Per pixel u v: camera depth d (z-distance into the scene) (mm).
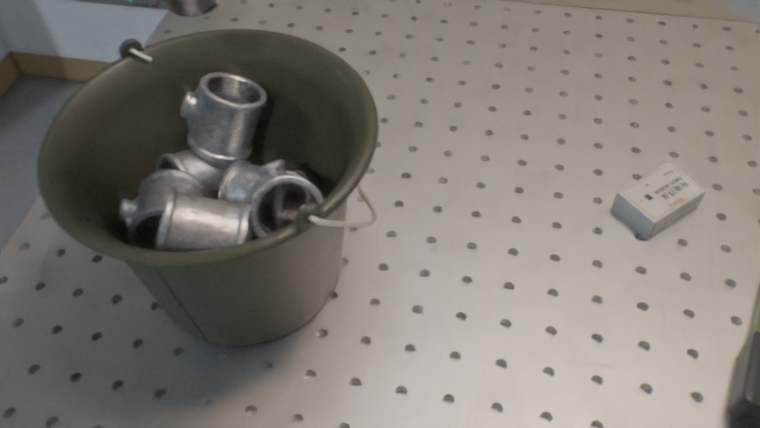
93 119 713
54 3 2141
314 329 790
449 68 1085
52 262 862
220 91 784
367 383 745
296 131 819
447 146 973
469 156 959
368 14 1185
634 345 765
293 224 586
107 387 751
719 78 1050
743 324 778
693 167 934
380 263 846
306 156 835
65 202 618
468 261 844
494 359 759
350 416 721
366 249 861
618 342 768
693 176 923
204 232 625
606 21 1152
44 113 2273
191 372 759
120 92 737
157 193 706
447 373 750
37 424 726
